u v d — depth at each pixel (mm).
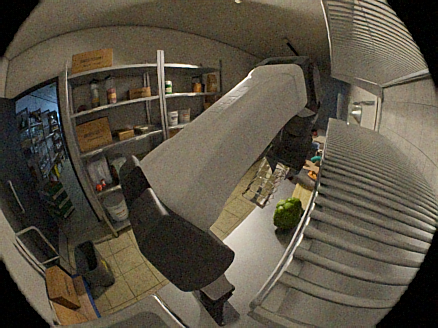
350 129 432
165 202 73
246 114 101
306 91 138
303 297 70
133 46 1309
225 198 108
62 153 3318
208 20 1387
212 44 2165
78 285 543
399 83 165
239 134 102
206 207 92
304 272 95
